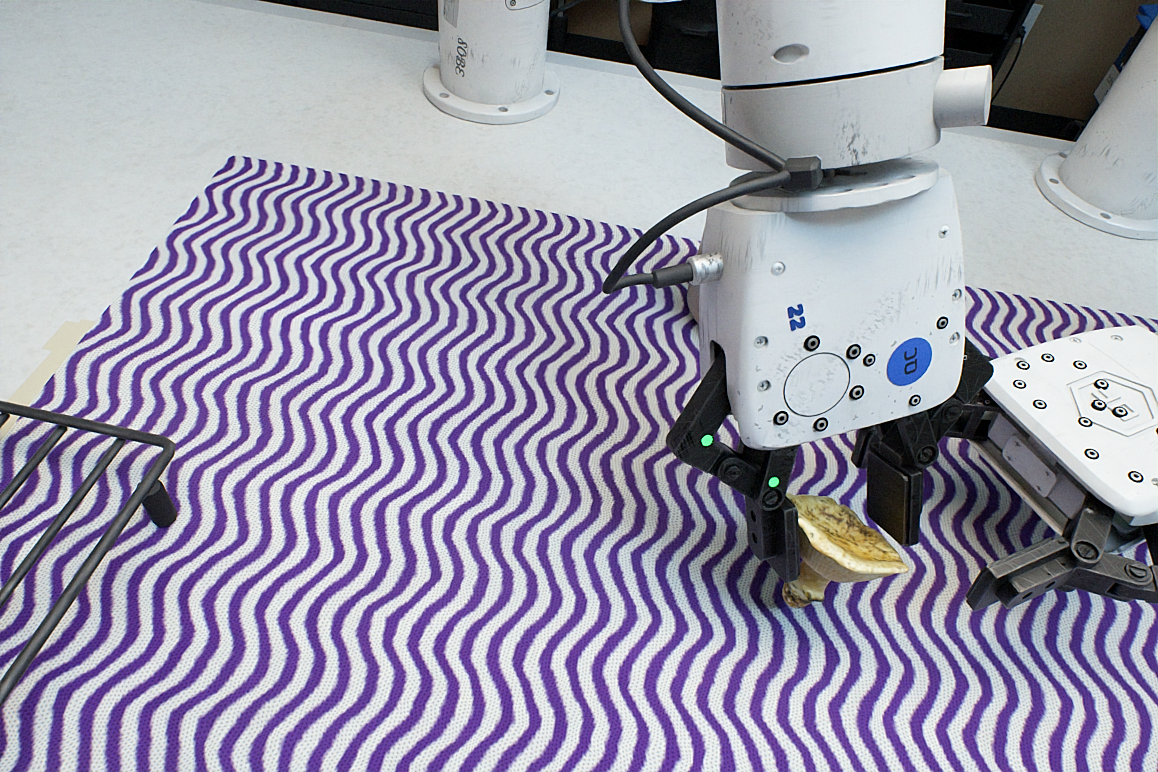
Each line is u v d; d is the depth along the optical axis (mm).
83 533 389
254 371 470
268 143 634
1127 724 377
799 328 291
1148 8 1876
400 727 343
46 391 445
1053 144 772
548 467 444
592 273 563
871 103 250
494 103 688
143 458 422
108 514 397
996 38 2009
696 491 444
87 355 465
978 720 371
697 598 399
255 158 616
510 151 661
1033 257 633
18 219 542
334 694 350
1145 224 664
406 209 592
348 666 358
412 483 428
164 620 364
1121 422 364
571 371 496
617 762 342
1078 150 681
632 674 369
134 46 716
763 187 258
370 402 463
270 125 651
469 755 338
